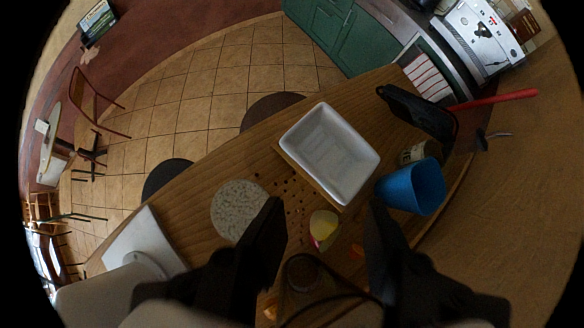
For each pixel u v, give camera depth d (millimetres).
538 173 84
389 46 883
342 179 240
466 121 494
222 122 1239
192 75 1257
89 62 432
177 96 1202
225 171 236
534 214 67
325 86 1449
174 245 198
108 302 57
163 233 191
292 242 235
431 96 799
